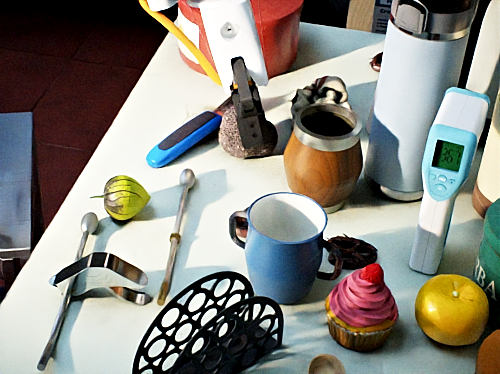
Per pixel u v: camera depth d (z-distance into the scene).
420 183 0.979
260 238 0.819
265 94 1.161
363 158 1.061
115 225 0.942
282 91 1.169
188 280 0.883
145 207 0.968
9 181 1.303
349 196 1.002
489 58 1.046
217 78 1.003
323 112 0.967
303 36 1.289
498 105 0.920
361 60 1.244
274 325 0.842
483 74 1.057
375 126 0.966
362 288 0.797
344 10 1.361
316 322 0.848
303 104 1.100
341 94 1.126
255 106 0.965
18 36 2.790
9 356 0.795
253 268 0.842
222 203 0.980
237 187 1.004
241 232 0.934
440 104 0.921
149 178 1.008
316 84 1.132
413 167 0.963
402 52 0.894
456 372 0.809
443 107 0.858
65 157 2.311
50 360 0.794
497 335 0.746
